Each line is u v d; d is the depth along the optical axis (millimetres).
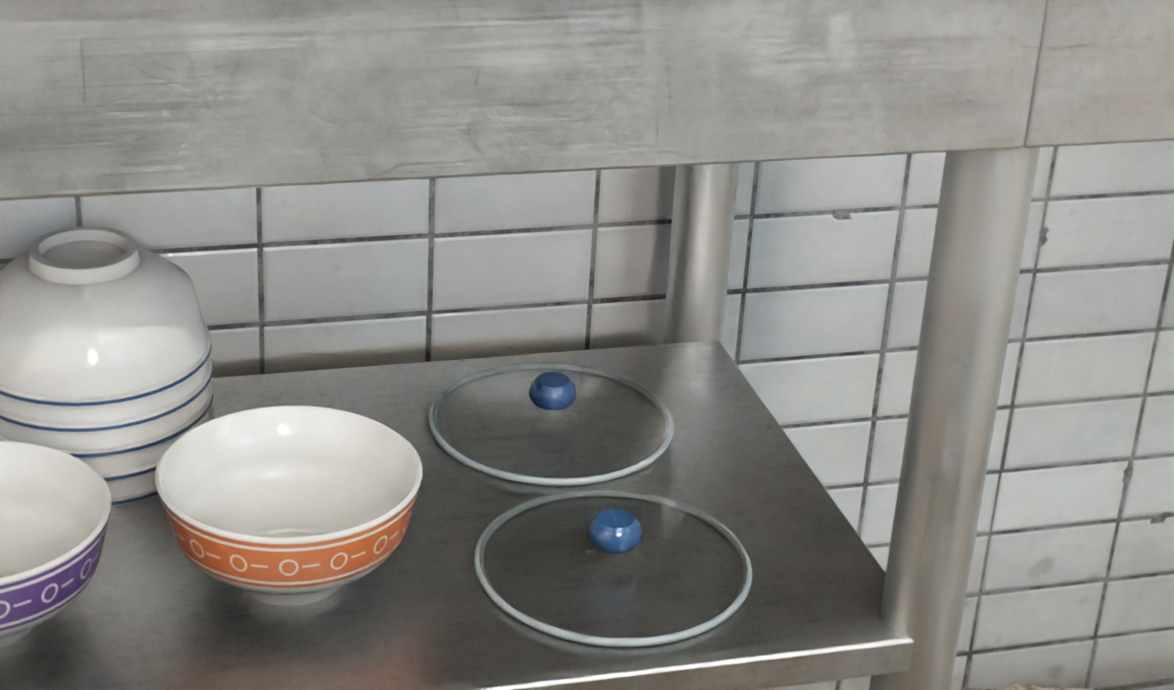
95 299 897
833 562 909
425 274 1154
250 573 815
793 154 723
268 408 901
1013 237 775
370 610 855
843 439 1285
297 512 899
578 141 698
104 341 891
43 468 860
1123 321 1302
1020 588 1383
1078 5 726
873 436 1290
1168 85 752
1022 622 1397
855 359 1260
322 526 894
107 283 905
